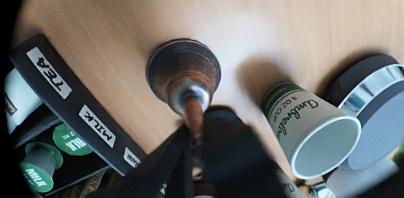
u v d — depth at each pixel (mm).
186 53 176
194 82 153
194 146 111
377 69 234
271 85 240
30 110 150
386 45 266
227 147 56
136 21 167
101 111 186
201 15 180
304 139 161
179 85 151
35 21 141
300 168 200
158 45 182
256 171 53
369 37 249
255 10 191
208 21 184
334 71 259
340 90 248
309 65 242
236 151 55
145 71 190
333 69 257
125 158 187
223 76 216
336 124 210
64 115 136
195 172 276
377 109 219
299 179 366
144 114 211
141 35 173
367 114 224
